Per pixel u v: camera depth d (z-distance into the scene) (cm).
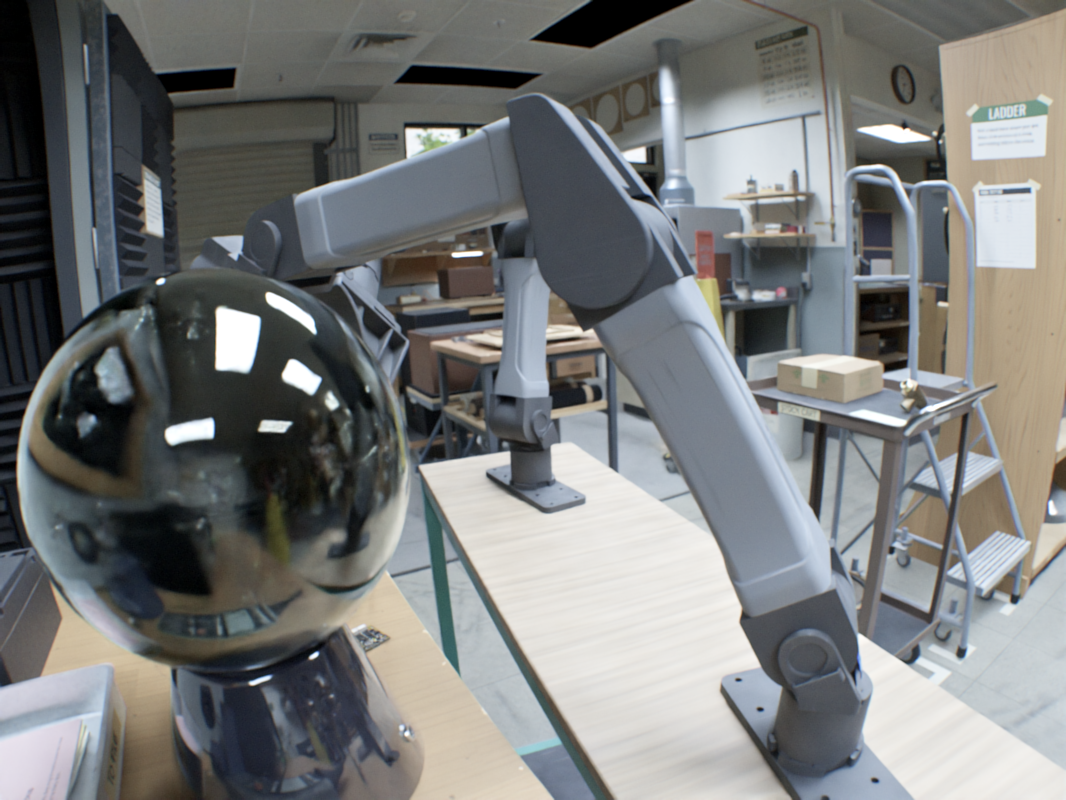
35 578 43.4
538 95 30.7
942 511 205.5
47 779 28.6
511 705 162.5
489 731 36.7
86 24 127.8
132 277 156.8
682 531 76.4
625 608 60.2
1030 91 148.5
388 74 436.2
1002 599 179.0
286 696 27.1
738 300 363.0
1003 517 182.2
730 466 33.7
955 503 144.1
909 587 198.2
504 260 87.1
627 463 356.8
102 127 136.1
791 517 32.9
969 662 152.0
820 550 33.6
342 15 307.5
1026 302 164.9
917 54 366.7
